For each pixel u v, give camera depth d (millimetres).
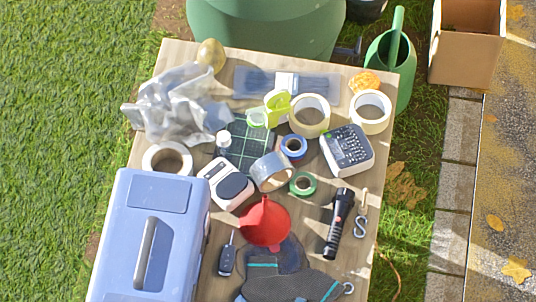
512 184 3493
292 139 2596
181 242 2302
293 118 2605
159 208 2339
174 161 2604
